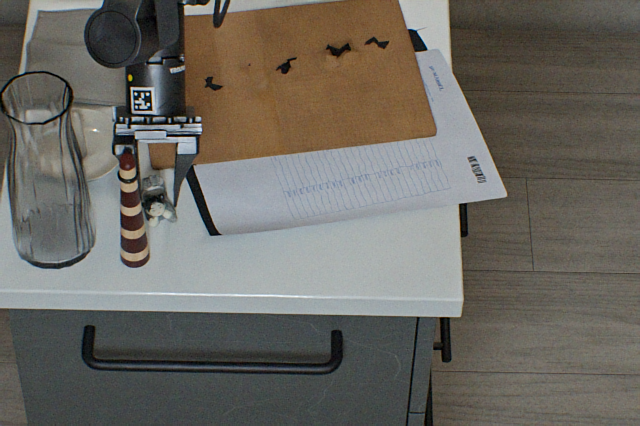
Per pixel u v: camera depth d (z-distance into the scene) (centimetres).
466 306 292.4
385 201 190.4
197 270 184.5
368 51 203.2
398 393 200.9
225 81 199.9
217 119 196.4
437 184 192.1
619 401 281.9
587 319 291.4
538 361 286.2
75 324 191.6
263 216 188.7
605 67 325.5
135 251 182.7
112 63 172.2
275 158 193.7
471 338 288.6
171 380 199.2
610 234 302.2
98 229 187.4
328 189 191.2
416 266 185.5
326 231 188.0
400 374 198.1
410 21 206.9
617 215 304.7
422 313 184.8
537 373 284.8
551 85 322.5
